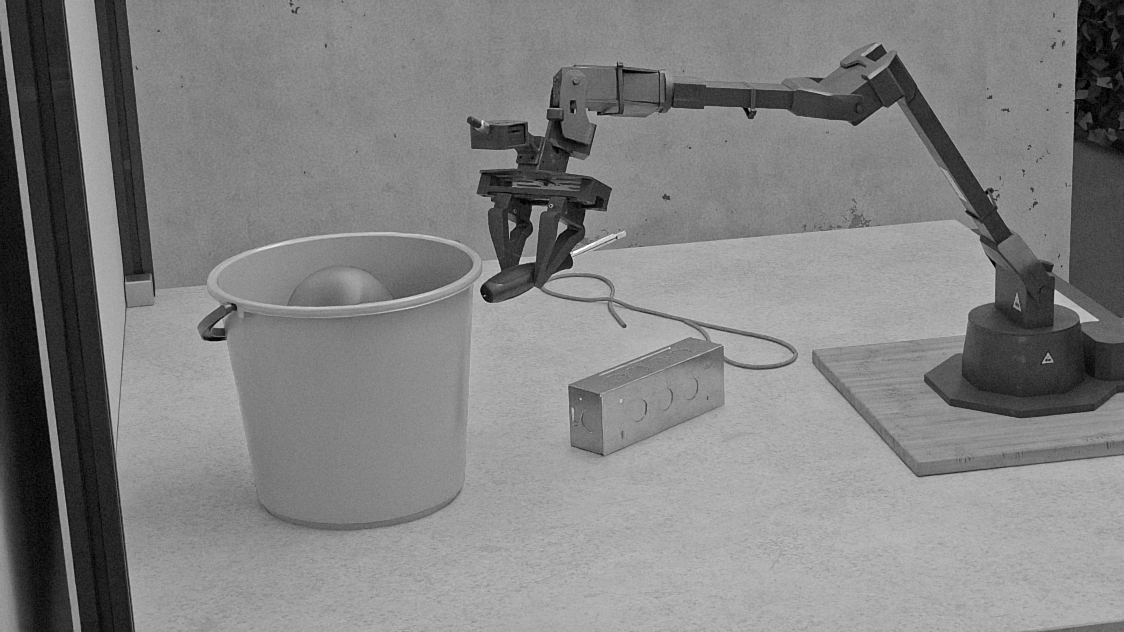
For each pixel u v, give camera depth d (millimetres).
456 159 4267
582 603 1933
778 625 1873
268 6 4106
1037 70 4452
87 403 1635
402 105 4214
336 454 2081
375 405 2066
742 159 4384
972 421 2289
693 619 1892
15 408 1841
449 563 2031
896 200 4476
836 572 1975
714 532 2076
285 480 2115
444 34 4188
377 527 2122
